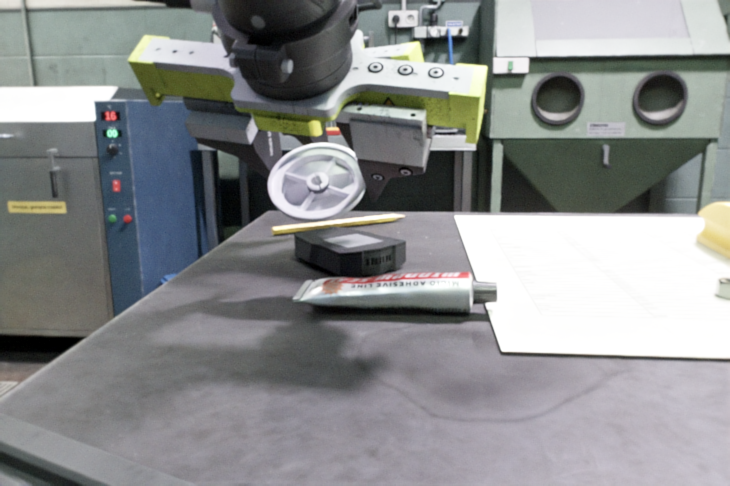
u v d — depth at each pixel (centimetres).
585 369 26.7
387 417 22.7
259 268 44.0
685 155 246.3
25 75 323.1
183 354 28.6
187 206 262.0
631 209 309.4
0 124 211.5
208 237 269.6
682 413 22.8
